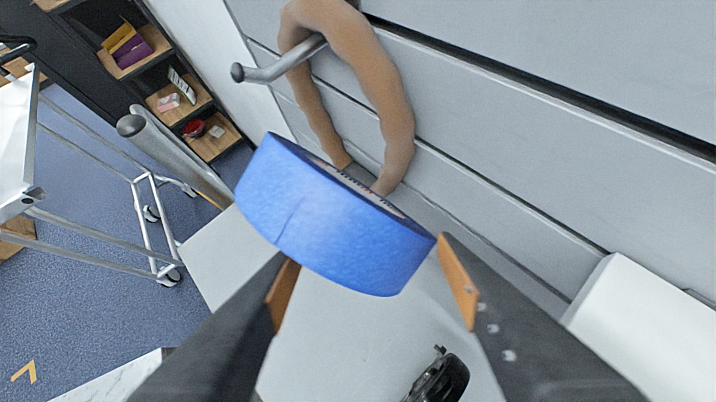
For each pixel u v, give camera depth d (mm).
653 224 148
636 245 165
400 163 263
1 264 1716
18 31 1140
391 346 449
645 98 113
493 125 185
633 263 171
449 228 354
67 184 2004
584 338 156
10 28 1120
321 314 491
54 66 1280
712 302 151
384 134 236
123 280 1512
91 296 1493
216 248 595
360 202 105
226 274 560
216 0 499
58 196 1953
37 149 2302
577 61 123
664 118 113
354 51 193
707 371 140
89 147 2190
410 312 470
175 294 1420
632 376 144
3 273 1676
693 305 155
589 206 171
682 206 131
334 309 492
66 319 1446
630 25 102
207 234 617
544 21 122
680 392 137
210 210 1663
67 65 1309
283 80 435
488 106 177
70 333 1402
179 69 1659
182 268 1491
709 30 88
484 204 257
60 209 1881
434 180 297
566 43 121
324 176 105
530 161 182
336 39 192
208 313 1341
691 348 145
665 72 103
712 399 134
